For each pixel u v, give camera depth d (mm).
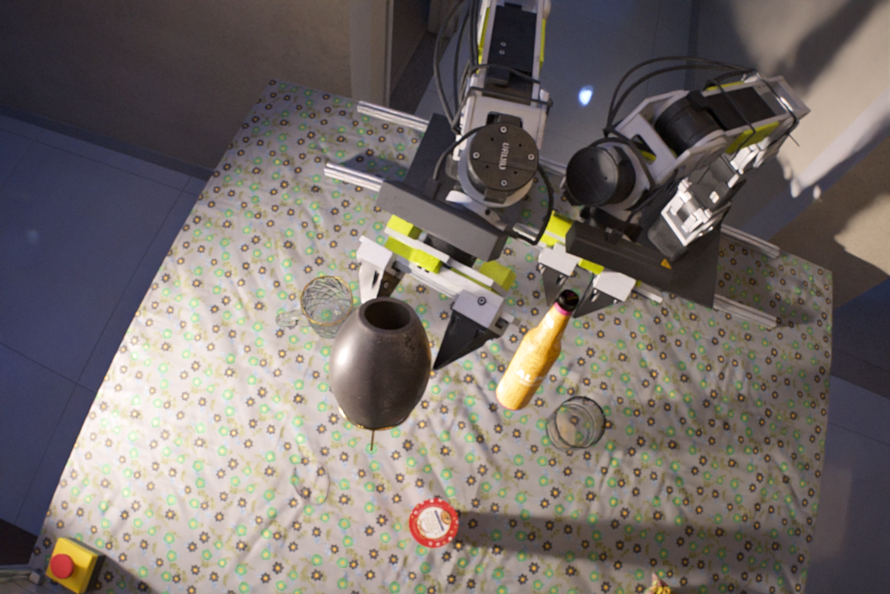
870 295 2117
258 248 1039
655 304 1060
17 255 1881
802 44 1326
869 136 939
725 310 1061
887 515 1756
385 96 1711
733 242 1131
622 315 1046
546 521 897
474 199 532
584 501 914
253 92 1485
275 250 1040
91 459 870
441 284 567
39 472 1609
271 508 872
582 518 903
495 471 923
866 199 1031
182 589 809
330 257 1043
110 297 1855
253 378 949
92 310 1831
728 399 999
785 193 1256
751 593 865
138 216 1979
